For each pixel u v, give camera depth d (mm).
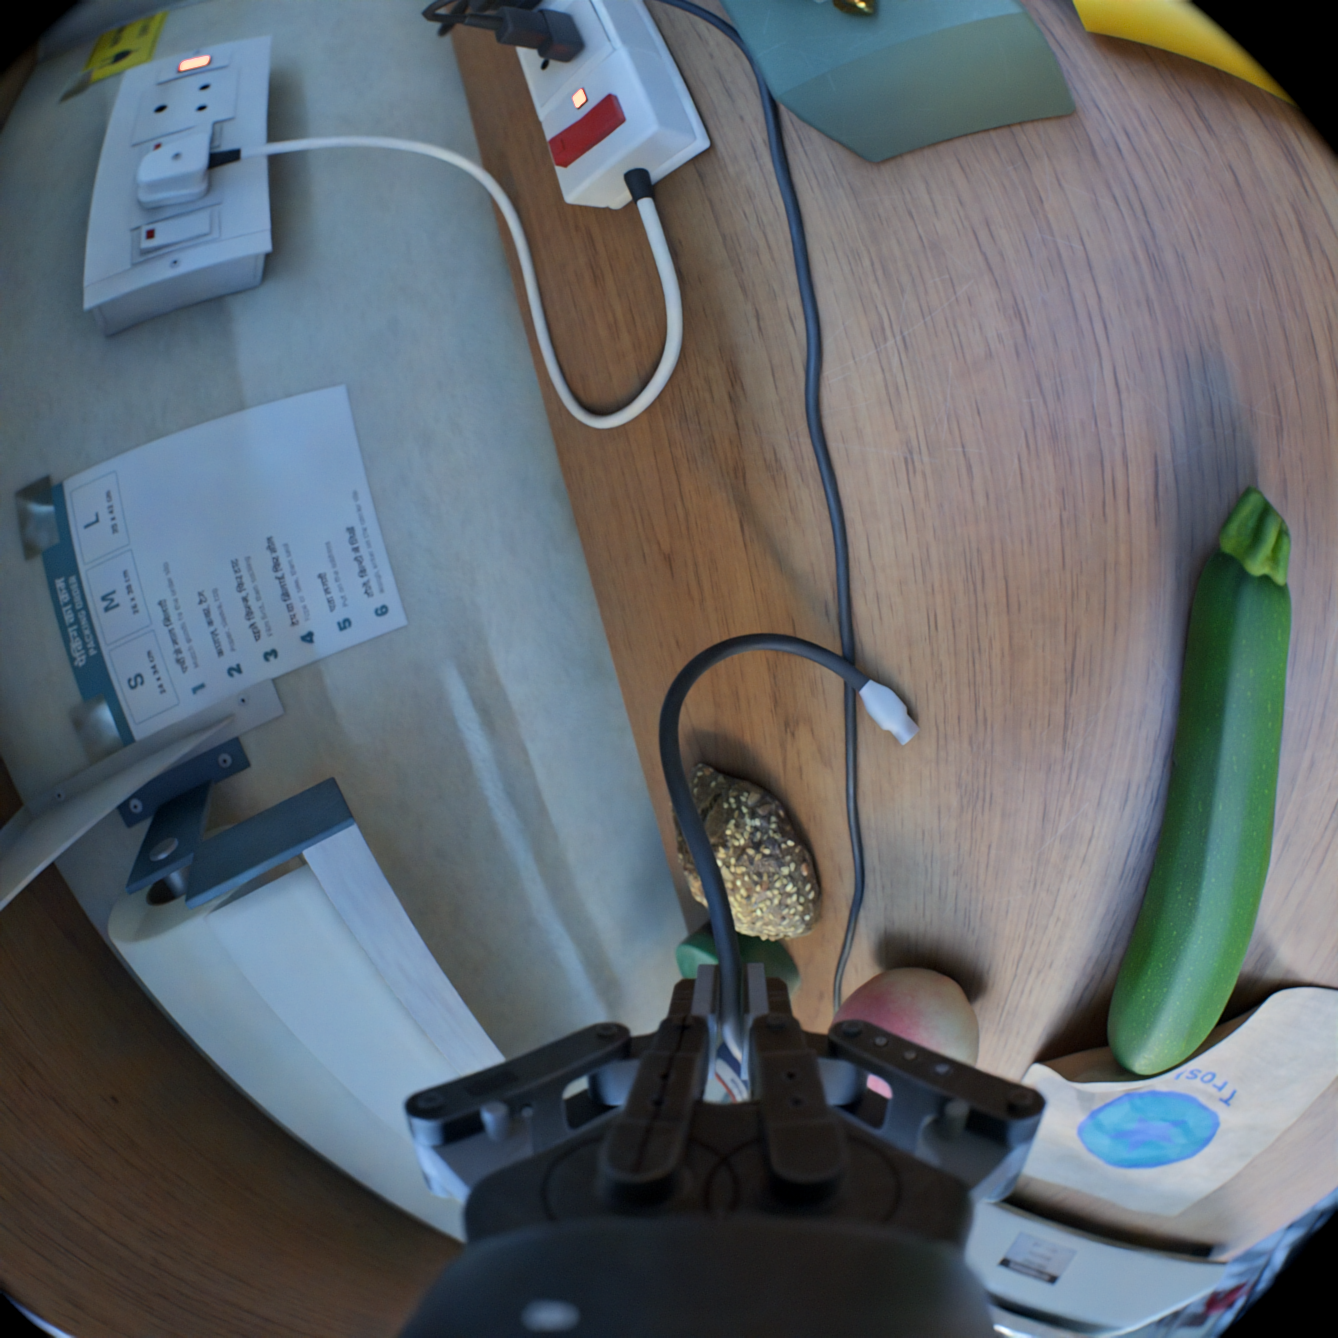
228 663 245
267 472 243
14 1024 80
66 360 147
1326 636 62
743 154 143
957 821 202
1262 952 87
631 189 164
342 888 164
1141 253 69
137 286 140
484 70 195
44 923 141
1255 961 90
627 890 441
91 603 189
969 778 191
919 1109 79
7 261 84
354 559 283
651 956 470
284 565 258
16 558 154
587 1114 105
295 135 185
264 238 175
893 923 251
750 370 195
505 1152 78
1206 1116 94
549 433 348
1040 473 129
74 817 153
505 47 173
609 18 105
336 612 280
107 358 166
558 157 157
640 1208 57
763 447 208
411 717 317
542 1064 102
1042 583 143
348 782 296
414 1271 233
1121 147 50
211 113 117
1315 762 70
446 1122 78
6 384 122
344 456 269
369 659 298
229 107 122
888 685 208
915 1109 80
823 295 156
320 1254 162
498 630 346
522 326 322
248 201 161
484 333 307
